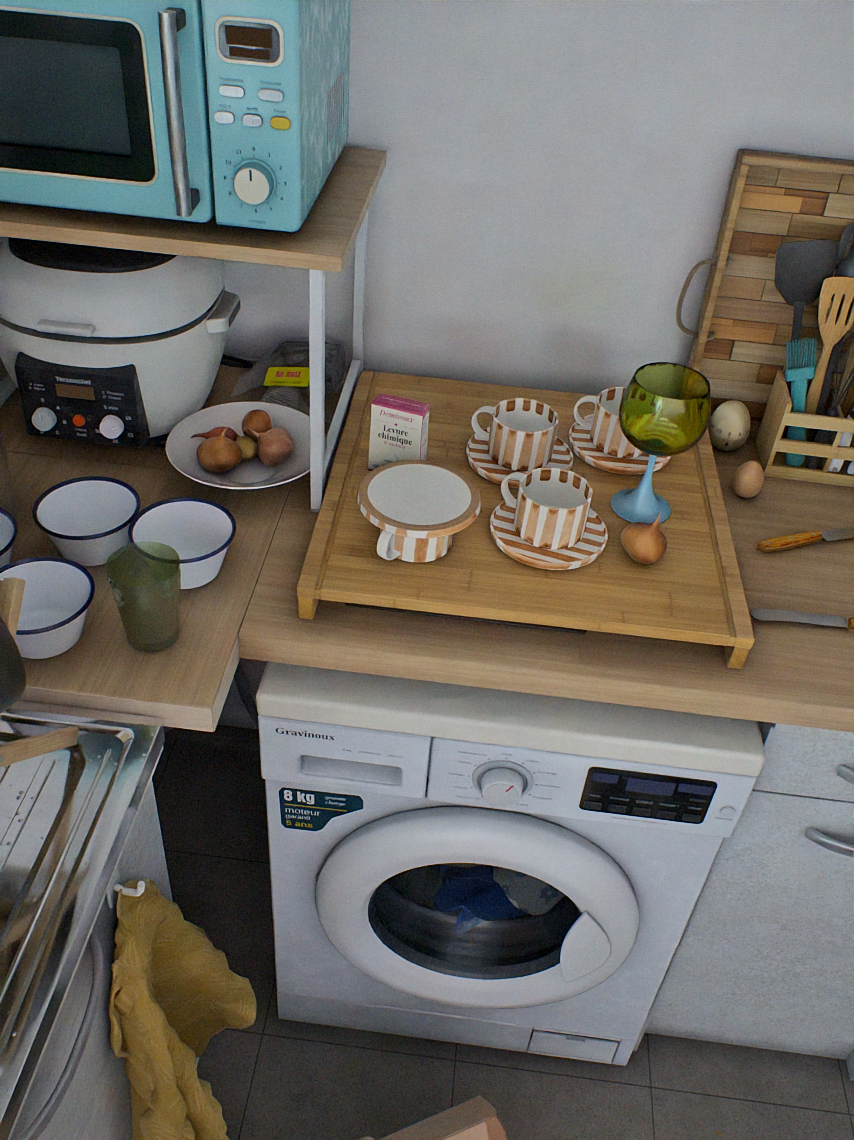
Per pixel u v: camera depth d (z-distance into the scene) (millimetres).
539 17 1290
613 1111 1662
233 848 1998
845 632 1226
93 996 941
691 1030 1744
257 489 1372
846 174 1331
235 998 1402
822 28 1264
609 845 1321
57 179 1101
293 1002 1683
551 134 1378
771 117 1335
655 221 1437
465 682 1164
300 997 1670
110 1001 1055
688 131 1357
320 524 1237
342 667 1170
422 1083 1676
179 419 1402
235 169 1069
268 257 1115
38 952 872
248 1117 1618
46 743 969
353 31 1323
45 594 1152
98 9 987
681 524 1285
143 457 1413
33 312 1249
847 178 1363
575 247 1473
